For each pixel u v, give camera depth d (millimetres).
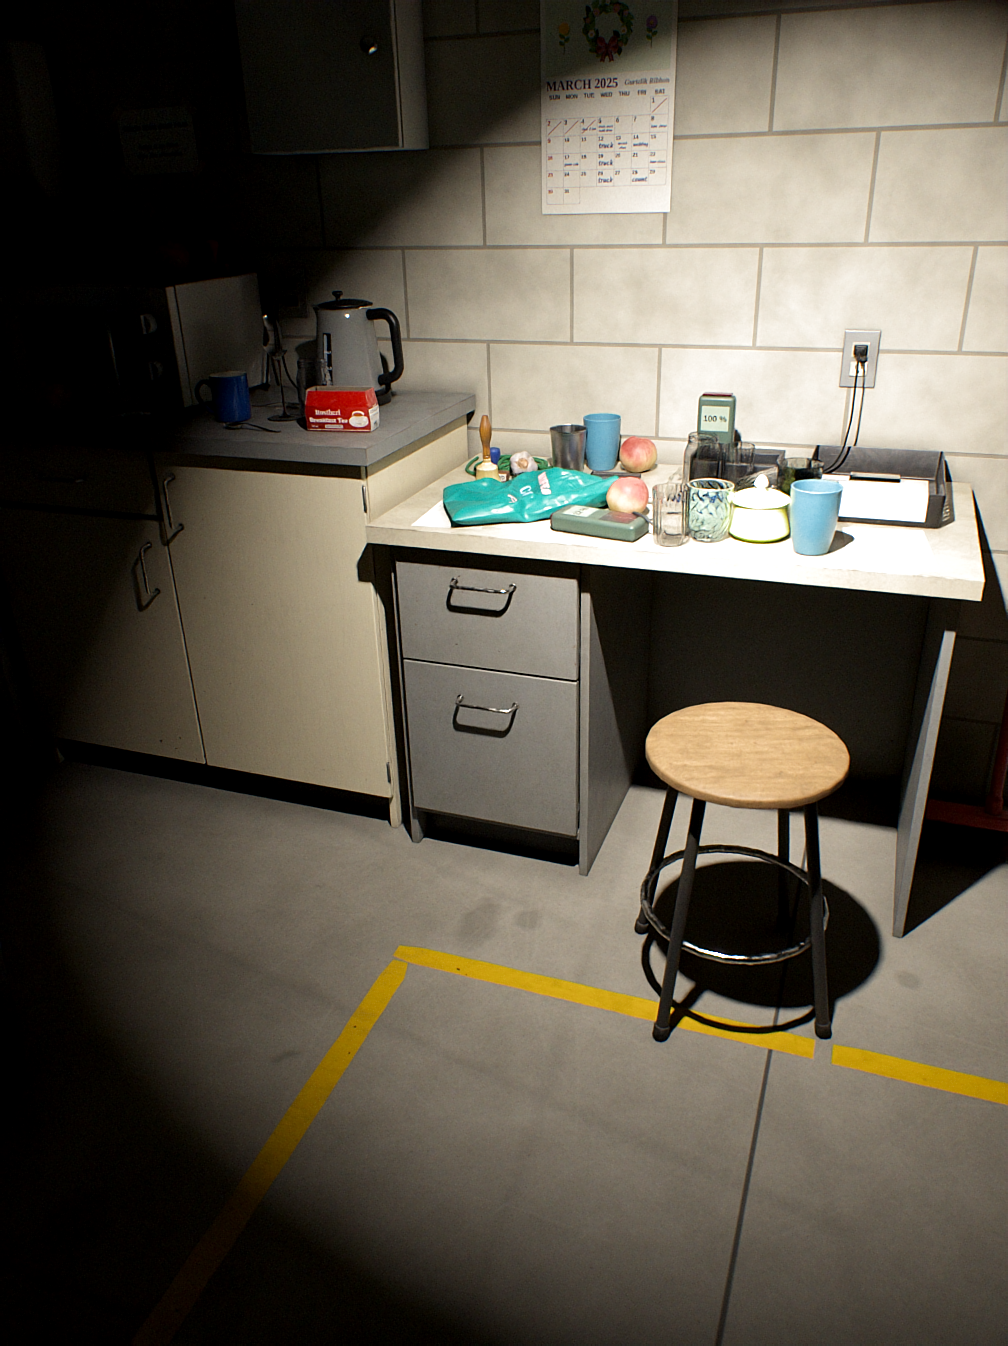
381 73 2085
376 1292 1391
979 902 2098
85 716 2575
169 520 2183
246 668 2326
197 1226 1487
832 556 1753
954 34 1859
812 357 2166
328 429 2097
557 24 2070
